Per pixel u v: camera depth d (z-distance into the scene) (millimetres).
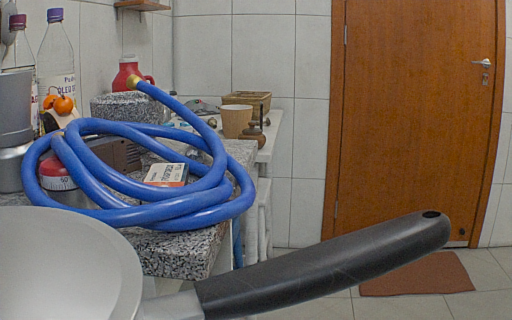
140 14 1437
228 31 1830
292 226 2061
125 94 677
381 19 1728
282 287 168
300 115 1901
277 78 1865
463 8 1649
